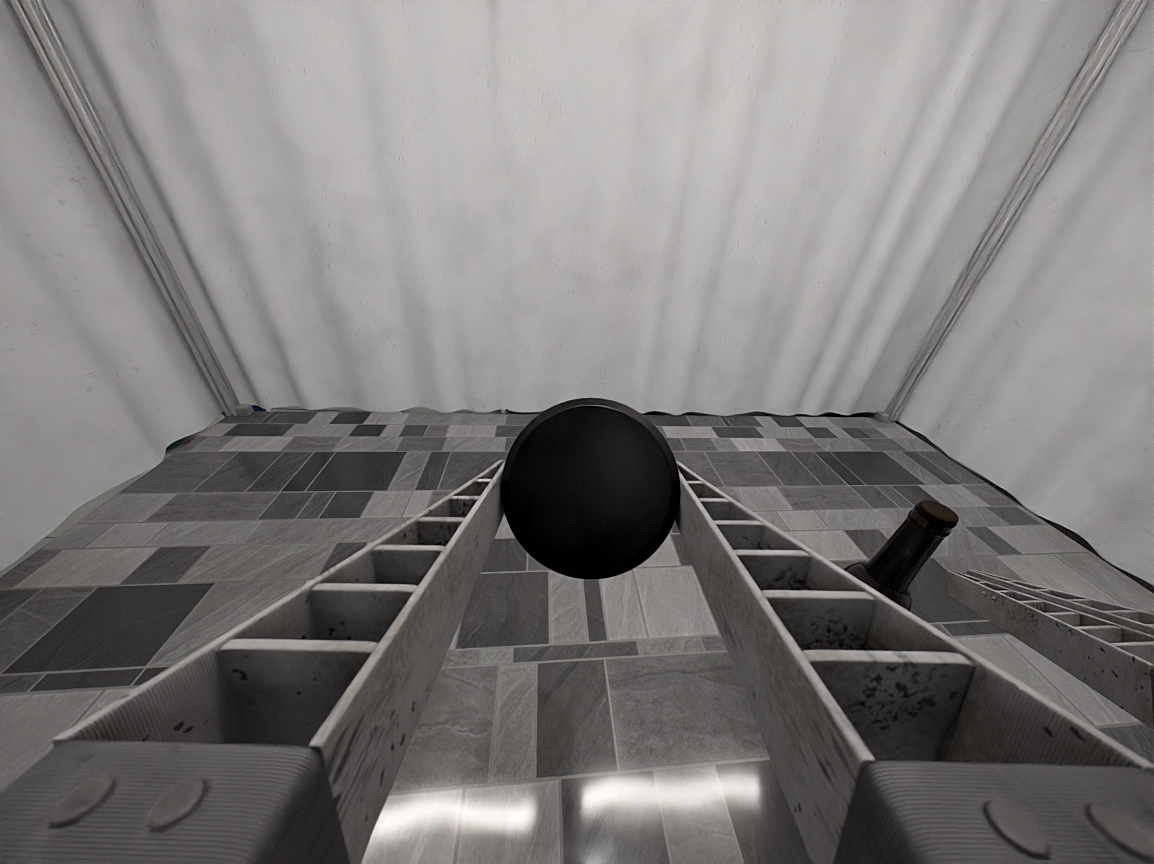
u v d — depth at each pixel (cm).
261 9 46.0
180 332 64.4
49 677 34.3
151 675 34.9
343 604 7.6
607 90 53.4
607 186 59.4
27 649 36.1
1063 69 57.2
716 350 77.0
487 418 77.2
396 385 74.8
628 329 73.6
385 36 48.3
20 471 45.1
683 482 13.0
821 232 67.2
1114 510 55.0
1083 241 57.4
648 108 55.3
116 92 49.4
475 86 52.5
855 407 88.1
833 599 7.3
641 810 29.3
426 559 9.0
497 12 48.4
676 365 77.8
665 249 65.3
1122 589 50.4
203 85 49.7
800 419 85.3
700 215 63.4
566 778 30.6
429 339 69.8
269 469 60.0
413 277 64.3
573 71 52.7
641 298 70.7
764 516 57.9
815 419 85.8
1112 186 54.6
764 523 10.1
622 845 27.7
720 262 67.6
